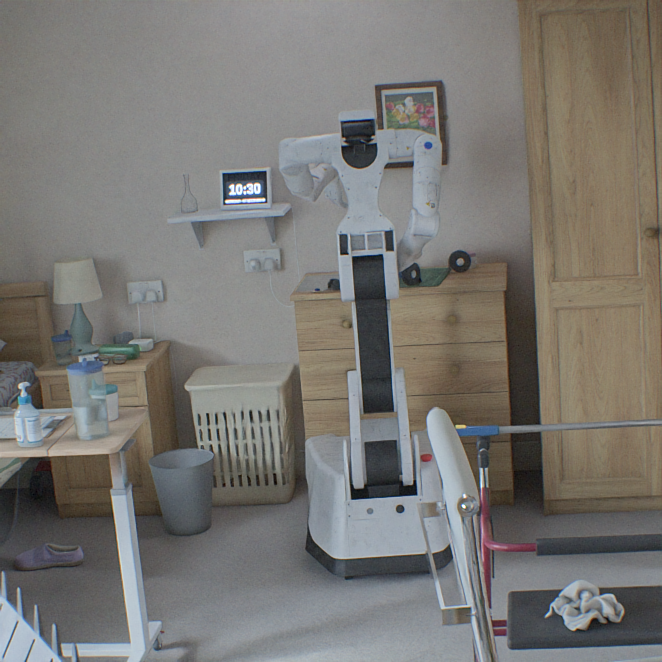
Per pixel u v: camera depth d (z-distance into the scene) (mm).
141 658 4379
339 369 5587
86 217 6035
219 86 5810
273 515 5791
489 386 5523
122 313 6127
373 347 5176
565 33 5010
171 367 6161
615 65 5016
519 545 3038
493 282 5451
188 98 5841
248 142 5857
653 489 5408
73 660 1930
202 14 5739
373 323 5141
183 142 5893
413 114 5727
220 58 5779
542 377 5352
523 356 5939
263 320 6051
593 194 5152
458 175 5776
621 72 5020
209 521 5688
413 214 4921
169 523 5653
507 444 5575
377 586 5009
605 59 5015
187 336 6115
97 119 5915
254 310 6044
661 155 5071
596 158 5115
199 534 5651
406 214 5848
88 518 5935
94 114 5911
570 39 5014
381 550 4952
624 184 5126
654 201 5119
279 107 5801
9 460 5279
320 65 5732
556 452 5422
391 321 5508
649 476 5396
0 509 6134
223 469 6160
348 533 4961
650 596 3301
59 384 5781
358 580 5075
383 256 5106
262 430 6181
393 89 5711
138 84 5853
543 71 5056
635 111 5045
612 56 5009
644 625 3156
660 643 3114
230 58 5773
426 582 5004
